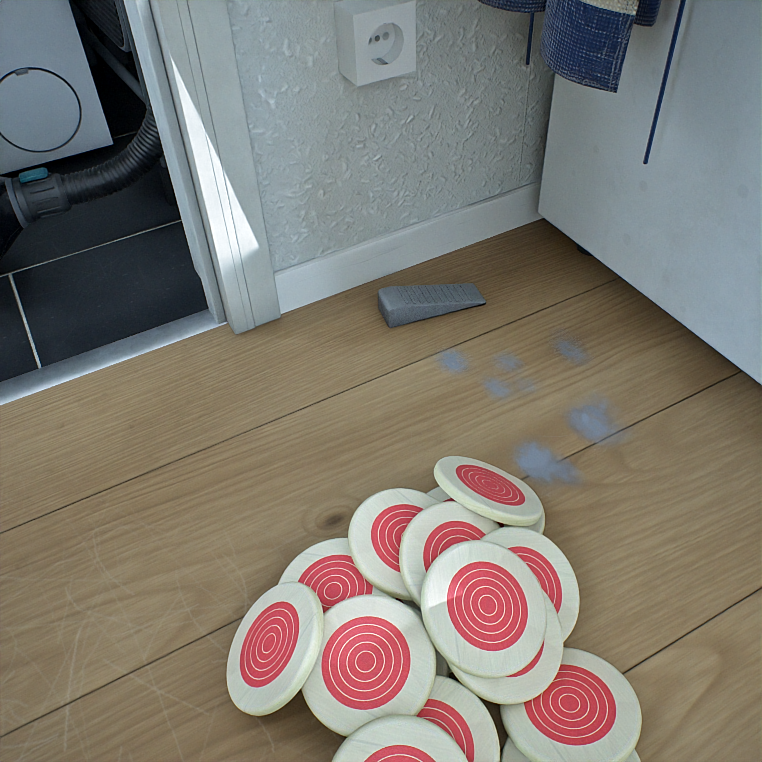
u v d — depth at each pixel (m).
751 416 0.766
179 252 1.012
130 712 0.582
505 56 0.845
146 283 0.966
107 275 0.982
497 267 0.959
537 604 0.577
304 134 0.784
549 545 0.626
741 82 0.640
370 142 0.830
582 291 0.918
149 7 0.651
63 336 0.900
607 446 0.747
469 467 0.683
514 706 0.555
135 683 0.598
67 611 0.645
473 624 0.554
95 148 1.184
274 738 0.564
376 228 0.910
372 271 0.941
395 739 0.509
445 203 0.939
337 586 0.612
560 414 0.779
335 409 0.798
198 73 0.678
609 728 0.535
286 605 0.588
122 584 0.661
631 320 0.877
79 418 0.804
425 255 0.969
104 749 0.564
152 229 1.055
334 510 0.707
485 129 0.897
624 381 0.809
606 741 0.527
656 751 0.546
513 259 0.969
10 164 1.138
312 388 0.821
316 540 0.685
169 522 0.705
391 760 0.506
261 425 0.787
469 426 0.773
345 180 0.845
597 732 0.533
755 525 0.676
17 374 0.857
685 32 0.671
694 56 0.672
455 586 0.563
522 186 0.983
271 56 0.716
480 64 0.836
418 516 0.612
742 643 0.600
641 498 0.702
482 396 0.802
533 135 0.940
